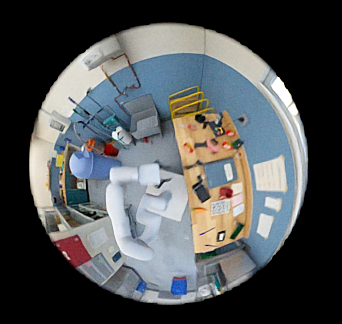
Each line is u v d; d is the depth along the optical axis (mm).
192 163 645
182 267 981
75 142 1306
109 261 373
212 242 481
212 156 628
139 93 903
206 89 783
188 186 619
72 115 637
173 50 323
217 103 710
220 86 509
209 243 484
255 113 292
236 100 418
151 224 372
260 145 338
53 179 691
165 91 957
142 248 228
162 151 1553
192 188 570
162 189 750
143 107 1186
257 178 400
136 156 1622
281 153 162
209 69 476
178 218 678
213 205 541
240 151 539
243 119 406
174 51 337
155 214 420
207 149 645
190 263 993
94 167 930
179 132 708
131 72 540
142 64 470
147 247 253
